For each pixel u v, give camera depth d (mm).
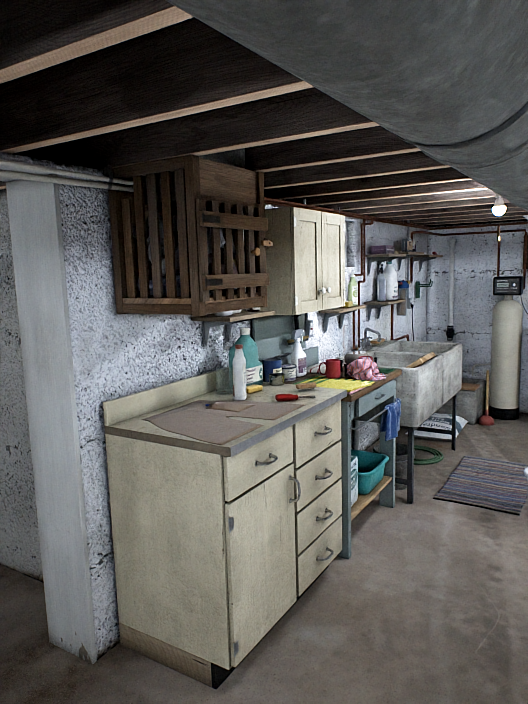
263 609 2063
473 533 3050
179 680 2018
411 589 2541
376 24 335
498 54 456
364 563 2775
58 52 953
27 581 2703
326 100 1547
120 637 2210
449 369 3960
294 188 2975
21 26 984
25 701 1940
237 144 1720
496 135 648
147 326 2281
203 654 1976
